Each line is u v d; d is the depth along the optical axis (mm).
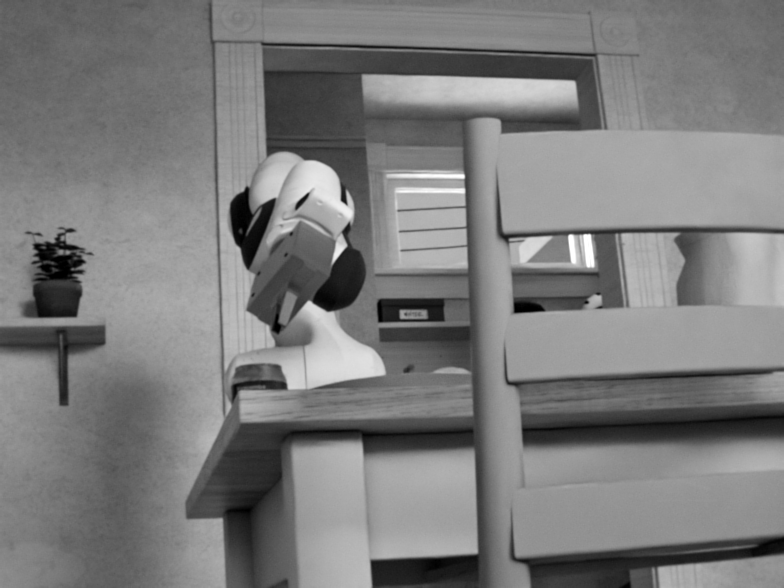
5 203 3044
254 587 1584
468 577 1532
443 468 1094
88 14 3224
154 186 3134
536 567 1680
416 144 5750
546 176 839
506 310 829
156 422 2977
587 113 3540
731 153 864
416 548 1070
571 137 848
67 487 2892
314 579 1016
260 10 3295
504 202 834
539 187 837
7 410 2911
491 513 812
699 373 837
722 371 838
